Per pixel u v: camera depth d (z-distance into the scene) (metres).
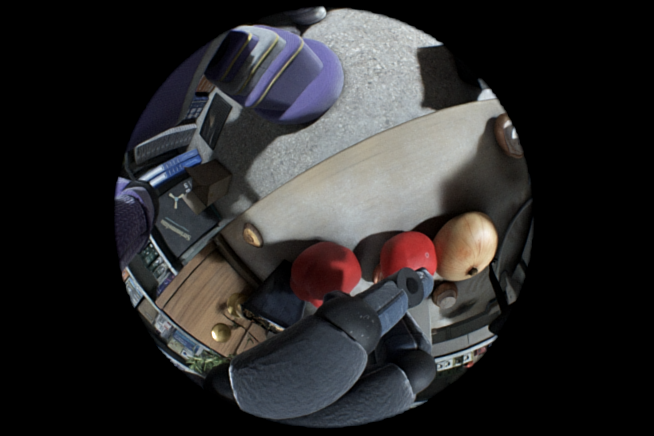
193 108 0.735
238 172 1.113
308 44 0.387
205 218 1.323
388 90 0.569
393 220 0.158
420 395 0.385
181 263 1.058
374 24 0.301
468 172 0.102
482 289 0.166
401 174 0.131
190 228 1.160
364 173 0.141
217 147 1.035
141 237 0.073
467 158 0.096
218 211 1.472
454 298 0.148
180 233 1.056
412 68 0.438
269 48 0.224
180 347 0.505
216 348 0.176
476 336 0.403
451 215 0.132
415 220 0.150
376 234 0.173
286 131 0.848
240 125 0.886
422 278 0.055
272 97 0.438
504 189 0.086
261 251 0.258
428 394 0.349
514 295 0.072
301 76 0.429
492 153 0.078
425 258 0.108
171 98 0.113
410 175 0.128
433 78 0.424
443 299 0.159
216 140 0.984
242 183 1.161
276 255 0.249
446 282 0.174
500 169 0.080
